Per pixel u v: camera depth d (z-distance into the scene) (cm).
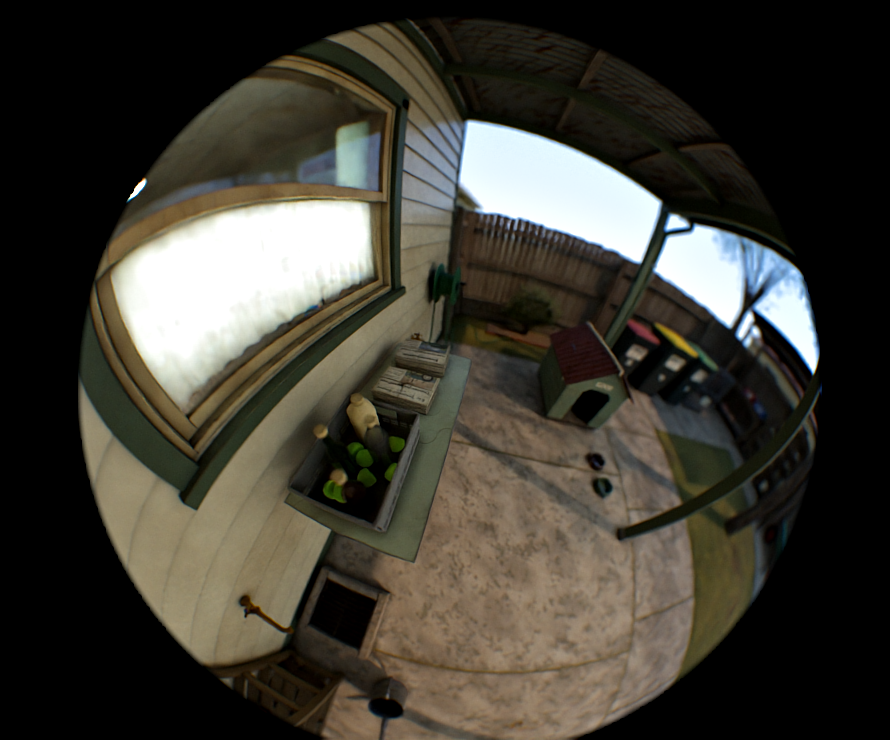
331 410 83.1
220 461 31.2
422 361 105.3
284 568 55.0
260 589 39.5
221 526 30.6
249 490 42.7
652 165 61.5
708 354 221.4
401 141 56.5
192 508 21.3
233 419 37.7
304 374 58.4
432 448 79.3
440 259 184.2
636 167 80.0
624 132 46.2
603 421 175.1
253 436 45.1
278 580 49.9
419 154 76.1
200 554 20.7
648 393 247.1
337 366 80.8
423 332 197.3
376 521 43.6
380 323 108.7
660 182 75.5
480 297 327.2
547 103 54.2
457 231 190.6
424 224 122.4
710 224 63.5
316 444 56.3
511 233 242.5
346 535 51.6
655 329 217.0
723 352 214.5
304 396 64.9
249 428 40.2
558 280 269.2
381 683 37.8
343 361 84.2
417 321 171.7
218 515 30.6
